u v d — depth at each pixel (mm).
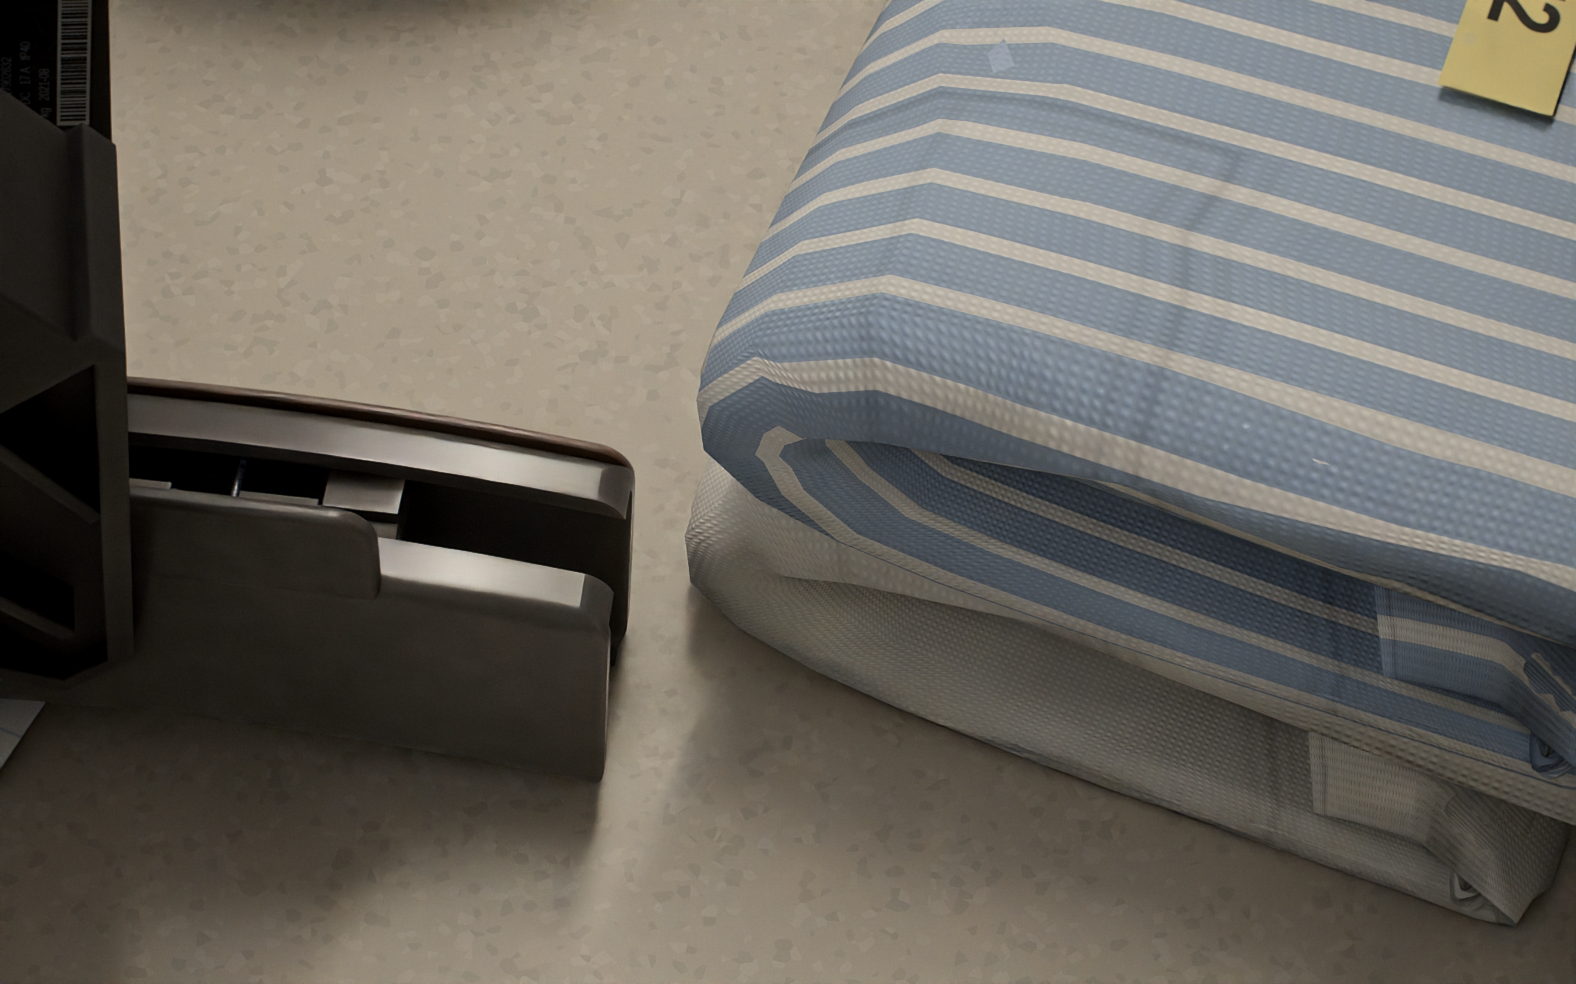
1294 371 414
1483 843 452
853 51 540
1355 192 430
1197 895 456
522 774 462
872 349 419
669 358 503
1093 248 424
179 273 509
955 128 438
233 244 512
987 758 467
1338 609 436
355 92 530
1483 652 418
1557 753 423
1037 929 452
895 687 468
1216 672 431
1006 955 449
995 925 452
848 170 443
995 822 461
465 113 529
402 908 450
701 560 464
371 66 534
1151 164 433
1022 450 416
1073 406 415
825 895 453
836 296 423
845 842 458
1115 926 452
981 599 448
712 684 471
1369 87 441
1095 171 432
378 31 538
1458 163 434
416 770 462
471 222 516
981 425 417
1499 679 417
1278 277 422
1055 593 435
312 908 449
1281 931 453
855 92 459
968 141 436
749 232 517
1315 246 425
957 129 437
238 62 533
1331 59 444
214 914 448
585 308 508
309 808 457
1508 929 454
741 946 449
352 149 524
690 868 455
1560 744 420
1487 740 426
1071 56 444
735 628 477
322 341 502
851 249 429
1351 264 424
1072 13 449
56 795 457
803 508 435
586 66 535
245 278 509
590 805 460
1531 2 448
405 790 460
